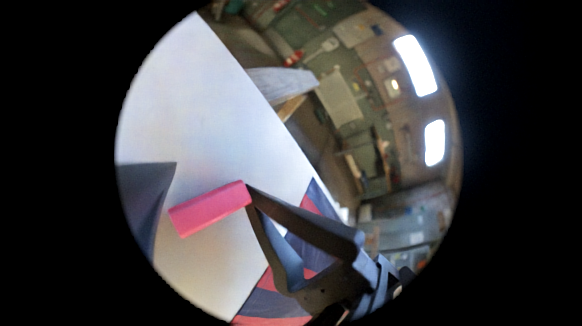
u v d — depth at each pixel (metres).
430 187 1.721
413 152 1.676
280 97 0.202
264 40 1.756
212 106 0.085
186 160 0.063
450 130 1.010
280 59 1.920
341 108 2.198
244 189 0.066
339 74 1.731
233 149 0.092
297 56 1.736
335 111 2.290
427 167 1.779
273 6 1.225
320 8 1.097
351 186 2.626
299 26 1.516
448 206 0.976
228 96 0.099
